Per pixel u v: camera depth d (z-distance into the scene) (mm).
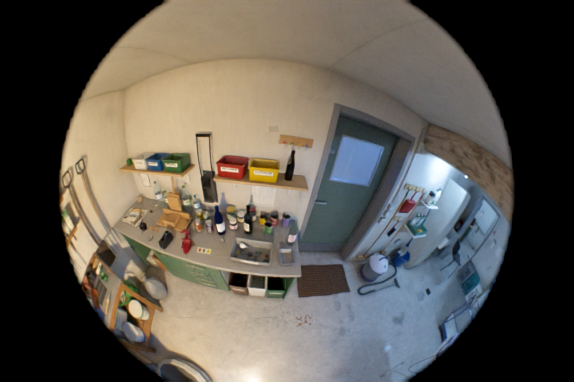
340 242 2081
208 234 1104
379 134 1200
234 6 133
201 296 1229
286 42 431
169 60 420
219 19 191
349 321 1181
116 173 771
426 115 731
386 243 1912
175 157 994
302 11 178
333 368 592
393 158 1302
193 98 793
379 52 300
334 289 1617
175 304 988
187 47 345
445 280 1347
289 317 1244
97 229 446
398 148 1216
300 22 247
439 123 676
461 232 1564
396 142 1228
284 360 730
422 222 1634
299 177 1156
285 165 1148
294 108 910
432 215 1558
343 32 257
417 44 120
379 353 632
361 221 1807
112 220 707
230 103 859
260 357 734
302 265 1931
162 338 485
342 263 2026
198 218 1175
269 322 1157
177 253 853
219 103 848
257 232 1244
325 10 153
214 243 1043
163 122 847
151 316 589
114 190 757
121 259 735
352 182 1495
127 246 901
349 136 1220
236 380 371
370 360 574
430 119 752
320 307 1384
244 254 1013
